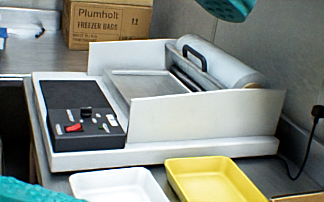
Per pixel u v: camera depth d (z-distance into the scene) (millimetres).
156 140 1006
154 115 975
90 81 1306
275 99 1094
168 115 989
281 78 1214
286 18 1190
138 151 963
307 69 1113
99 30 1830
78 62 1681
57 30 2115
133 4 1865
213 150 1047
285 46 1196
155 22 2148
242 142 1077
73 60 1696
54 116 969
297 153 1116
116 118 1010
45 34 2010
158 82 1283
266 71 1280
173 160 973
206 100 1012
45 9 2077
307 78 1113
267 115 1107
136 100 940
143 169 915
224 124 1064
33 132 1087
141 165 1010
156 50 1432
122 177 902
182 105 992
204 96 1005
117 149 947
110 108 1060
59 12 2083
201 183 966
